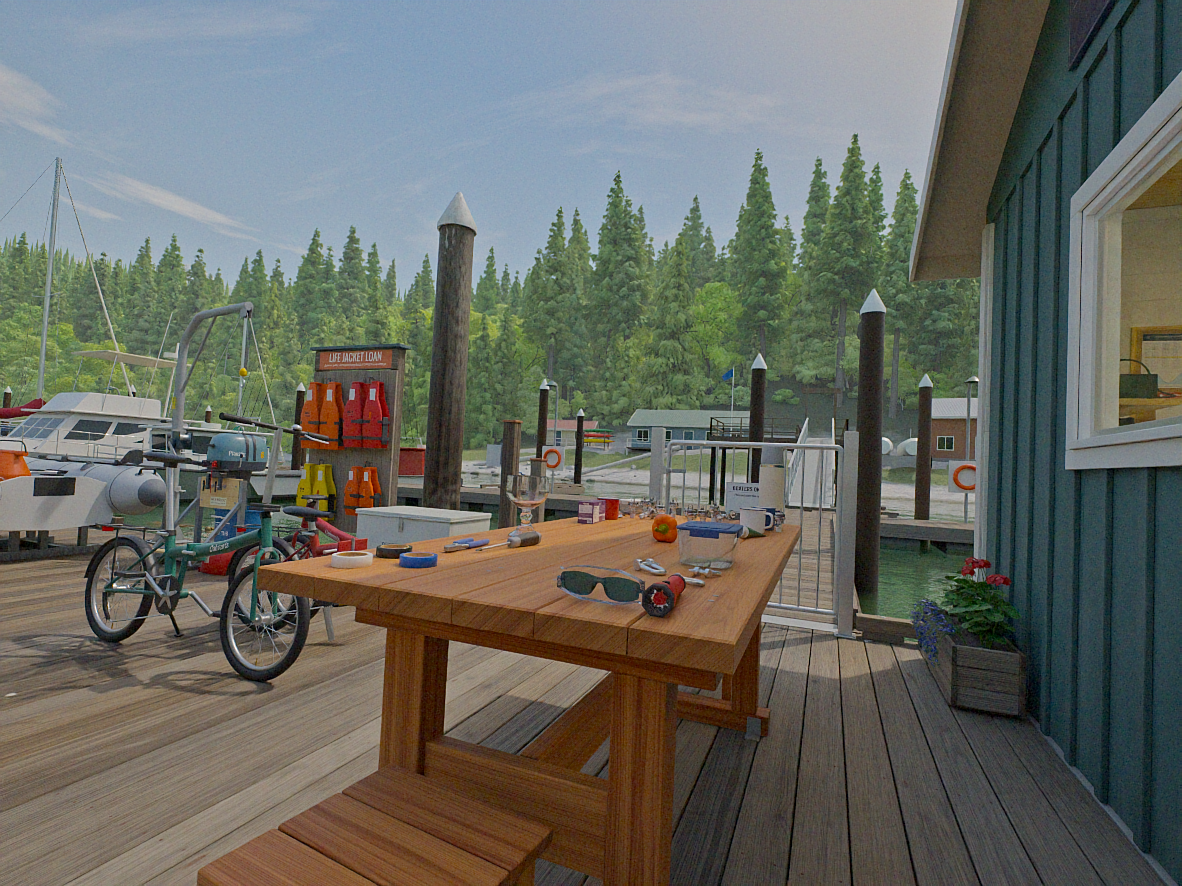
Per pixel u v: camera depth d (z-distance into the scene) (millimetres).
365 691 2327
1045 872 1434
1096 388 1946
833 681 2705
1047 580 2245
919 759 1985
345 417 4730
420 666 1055
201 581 4089
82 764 1701
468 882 690
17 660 2472
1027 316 2639
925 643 2662
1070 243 2096
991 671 2369
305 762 1772
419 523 4000
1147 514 1562
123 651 2639
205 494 4973
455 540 1402
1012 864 1458
